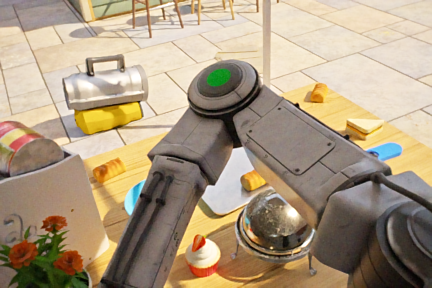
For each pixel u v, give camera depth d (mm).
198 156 462
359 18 3938
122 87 2536
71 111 2874
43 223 662
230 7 4071
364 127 1111
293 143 429
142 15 4435
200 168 473
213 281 795
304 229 754
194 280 800
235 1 4612
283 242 743
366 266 333
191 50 3591
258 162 449
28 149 668
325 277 785
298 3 4412
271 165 422
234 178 1032
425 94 2744
